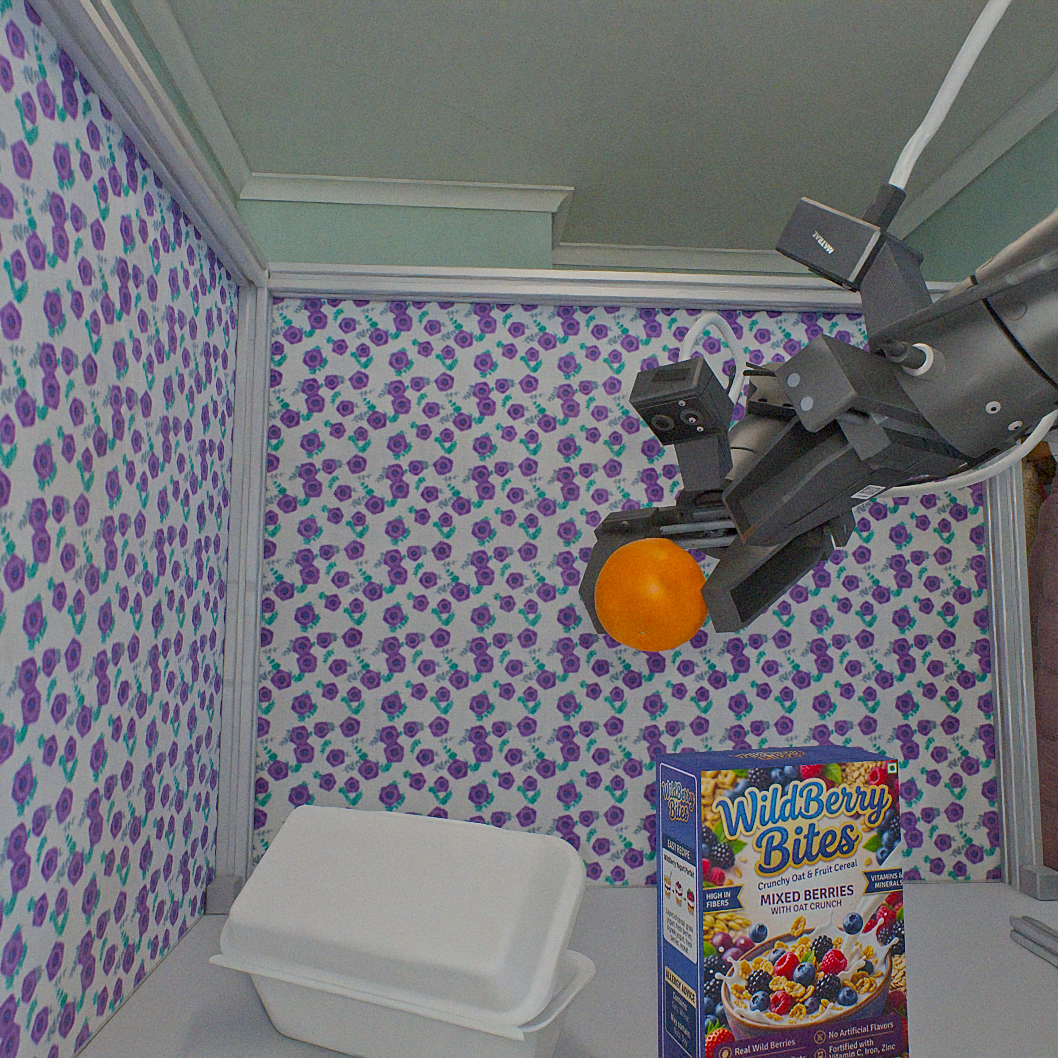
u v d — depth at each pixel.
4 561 0.454
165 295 0.680
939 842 0.901
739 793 0.488
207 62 2.151
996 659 0.915
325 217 2.763
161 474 0.676
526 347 0.927
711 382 0.445
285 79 2.219
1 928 0.455
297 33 2.041
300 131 2.460
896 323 0.246
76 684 0.537
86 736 0.551
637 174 2.693
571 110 2.350
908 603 0.925
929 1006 0.616
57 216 0.506
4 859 0.457
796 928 0.491
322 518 0.895
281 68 2.174
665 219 3.002
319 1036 0.547
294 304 0.916
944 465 0.337
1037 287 0.268
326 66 2.165
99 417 0.565
